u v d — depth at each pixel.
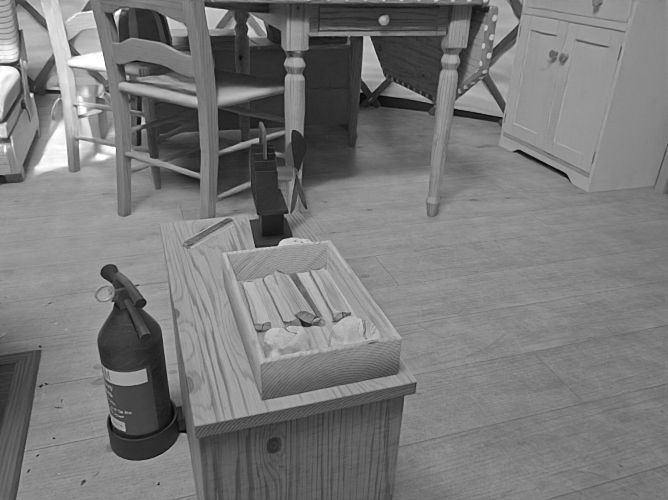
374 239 1.956
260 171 0.941
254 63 2.767
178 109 2.751
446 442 1.154
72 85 2.252
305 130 3.099
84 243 1.858
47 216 2.029
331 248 0.888
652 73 2.243
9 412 1.169
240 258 0.867
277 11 1.826
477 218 2.142
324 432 0.701
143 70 2.065
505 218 2.151
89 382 1.275
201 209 1.814
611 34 2.203
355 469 0.750
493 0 3.127
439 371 1.350
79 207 2.106
